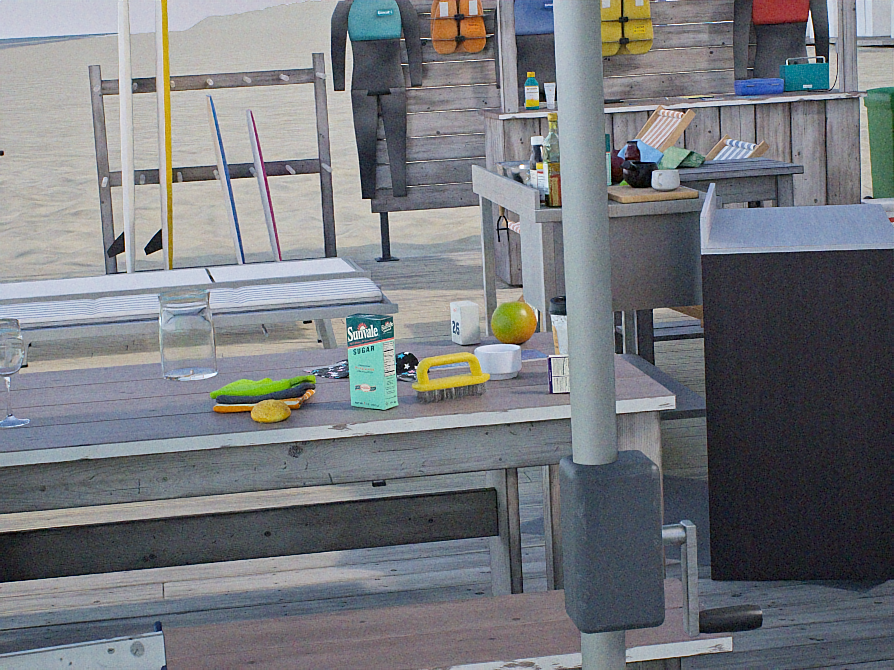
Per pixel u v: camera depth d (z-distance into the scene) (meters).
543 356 4.006
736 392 4.822
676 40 11.816
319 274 8.854
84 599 5.055
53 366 8.632
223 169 10.945
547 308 5.890
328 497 5.994
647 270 5.967
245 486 3.523
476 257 11.668
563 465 1.995
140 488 3.493
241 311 7.791
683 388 6.392
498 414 3.519
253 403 3.631
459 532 4.698
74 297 8.637
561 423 3.599
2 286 9.059
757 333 4.787
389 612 3.351
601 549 1.963
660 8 11.768
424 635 3.217
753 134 10.335
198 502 6.020
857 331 4.745
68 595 5.099
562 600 3.366
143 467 3.488
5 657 2.157
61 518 5.913
